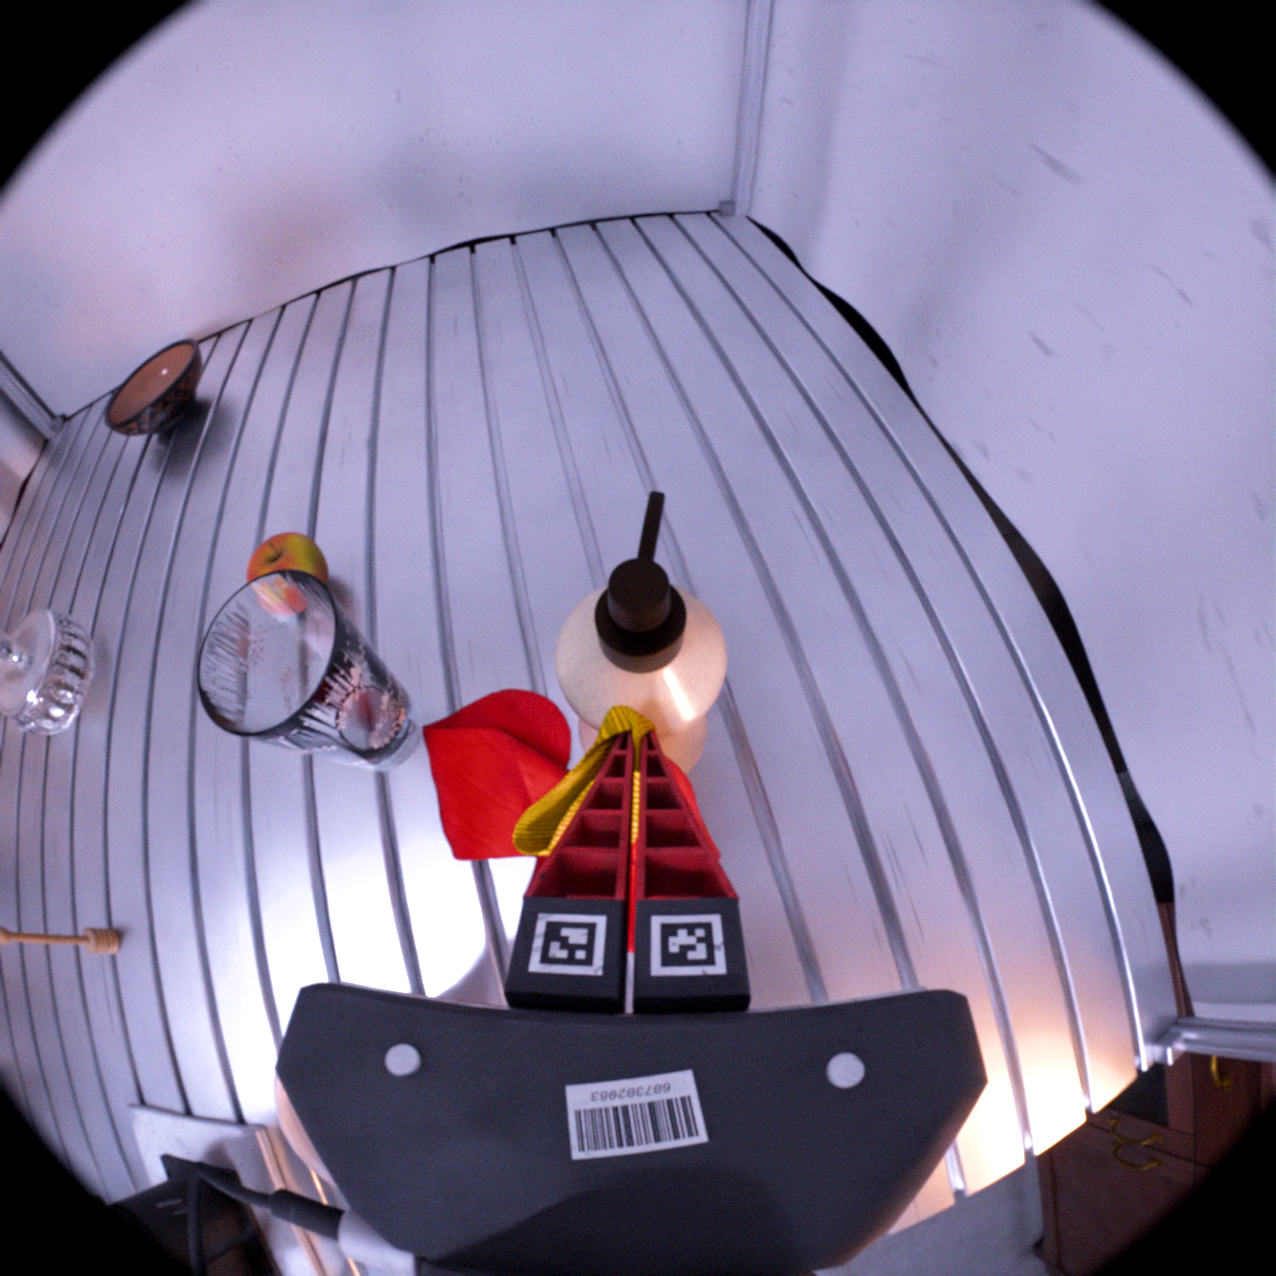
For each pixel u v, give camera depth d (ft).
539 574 1.201
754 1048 0.217
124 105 0.725
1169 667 0.837
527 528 1.255
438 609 1.184
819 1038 0.217
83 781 0.966
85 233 1.056
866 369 1.519
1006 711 1.052
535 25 1.128
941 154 0.973
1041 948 0.831
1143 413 0.771
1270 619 0.566
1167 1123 1.240
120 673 1.101
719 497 1.288
